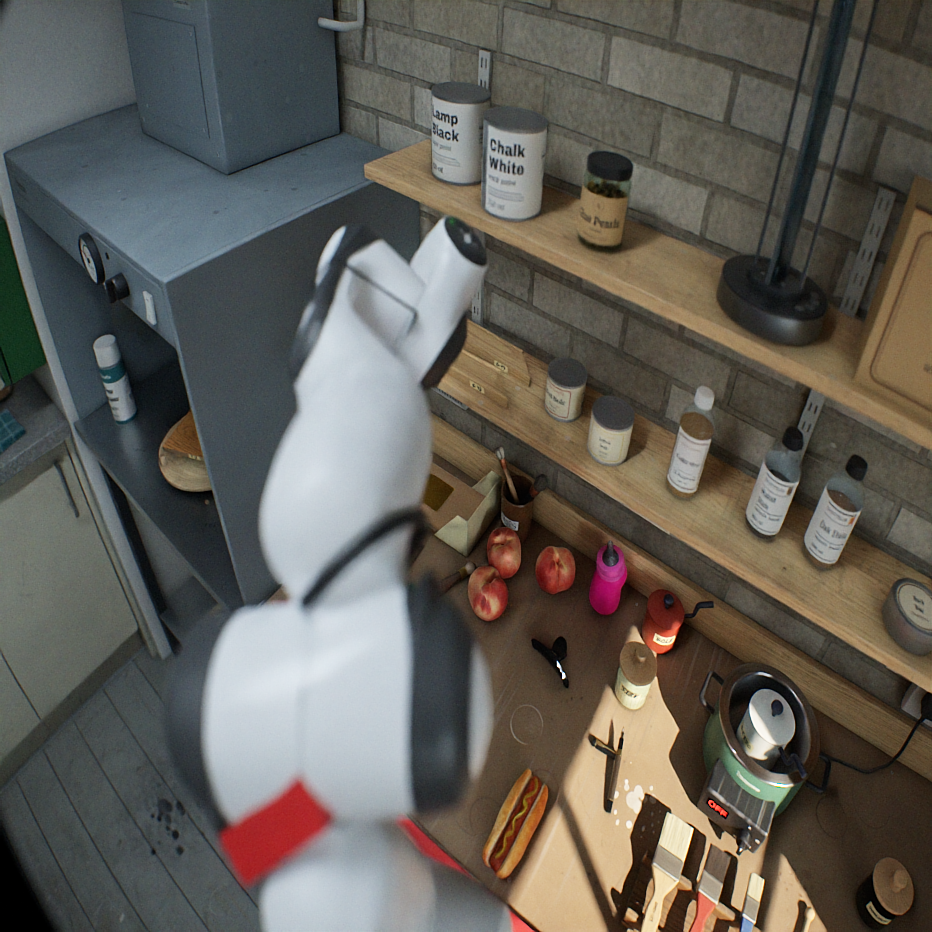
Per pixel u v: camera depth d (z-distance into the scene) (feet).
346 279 1.813
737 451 3.498
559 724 3.582
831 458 3.174
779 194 2.807
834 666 3.688
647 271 2.833
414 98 3.827
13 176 3.604
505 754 3.416
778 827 3.262
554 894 2.928
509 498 4.569
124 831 5.202
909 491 2.983
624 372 3.738
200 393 2.971
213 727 1.021
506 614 4.080
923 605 2.731
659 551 4.168
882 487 3.064
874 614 2.835
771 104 2.667
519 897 2.900
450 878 1.811
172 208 3.137
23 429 4.569
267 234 3.061
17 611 4.787
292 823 1.025
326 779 1.020
